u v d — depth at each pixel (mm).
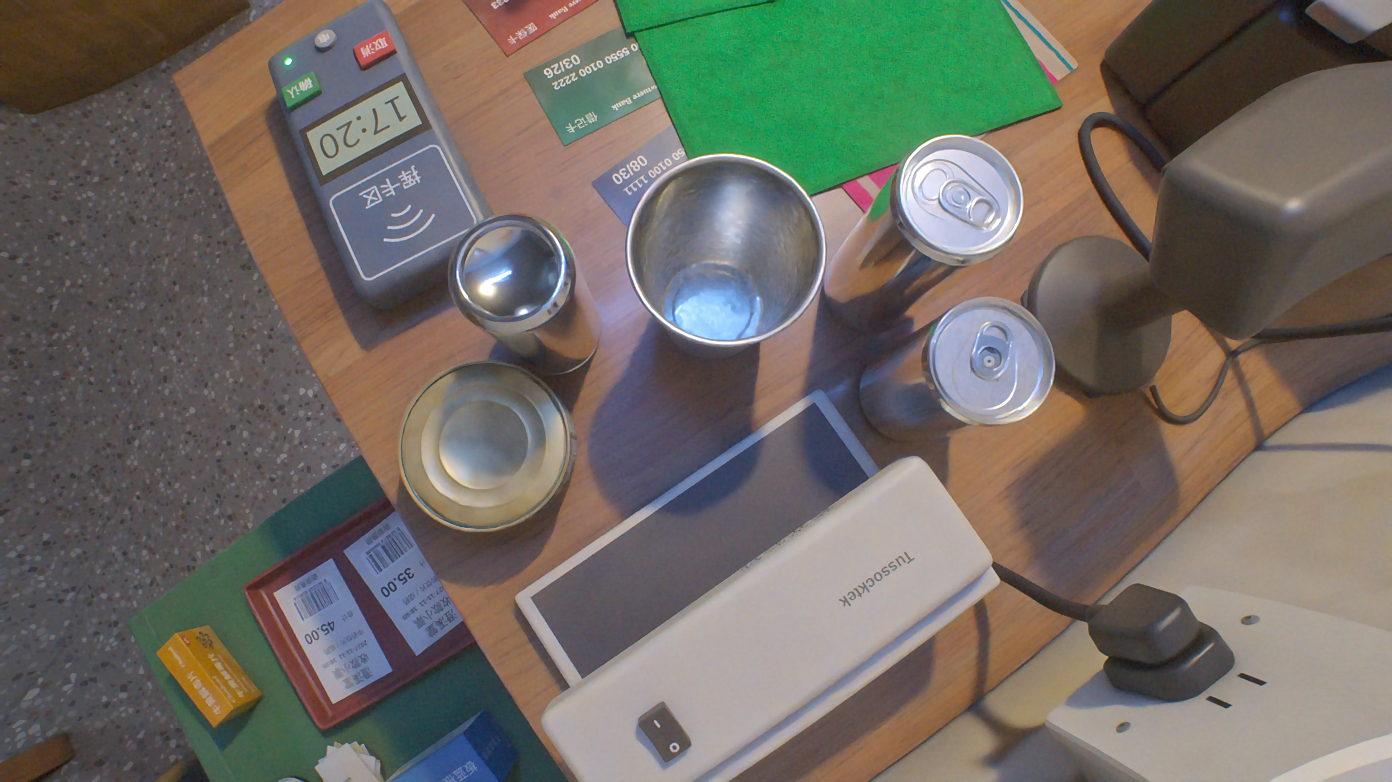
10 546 1245
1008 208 273
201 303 1319
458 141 412
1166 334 383
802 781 360
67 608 1227
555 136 413
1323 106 235
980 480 384
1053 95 417
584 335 348
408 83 379
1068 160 413
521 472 348
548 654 369
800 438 375
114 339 1308
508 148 412
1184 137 395
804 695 284
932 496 296
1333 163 219
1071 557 378
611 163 410
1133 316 348
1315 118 233
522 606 361
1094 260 385
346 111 376
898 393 322
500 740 671
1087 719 231
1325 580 269
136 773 1184
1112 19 431
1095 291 375
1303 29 323
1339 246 231
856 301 354
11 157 1365
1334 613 255
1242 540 321
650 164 410
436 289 399
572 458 368
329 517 722
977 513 382
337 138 374
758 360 394
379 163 372
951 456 386
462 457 349
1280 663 198
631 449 386
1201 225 242
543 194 407
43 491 1260
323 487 726
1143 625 214
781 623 288
